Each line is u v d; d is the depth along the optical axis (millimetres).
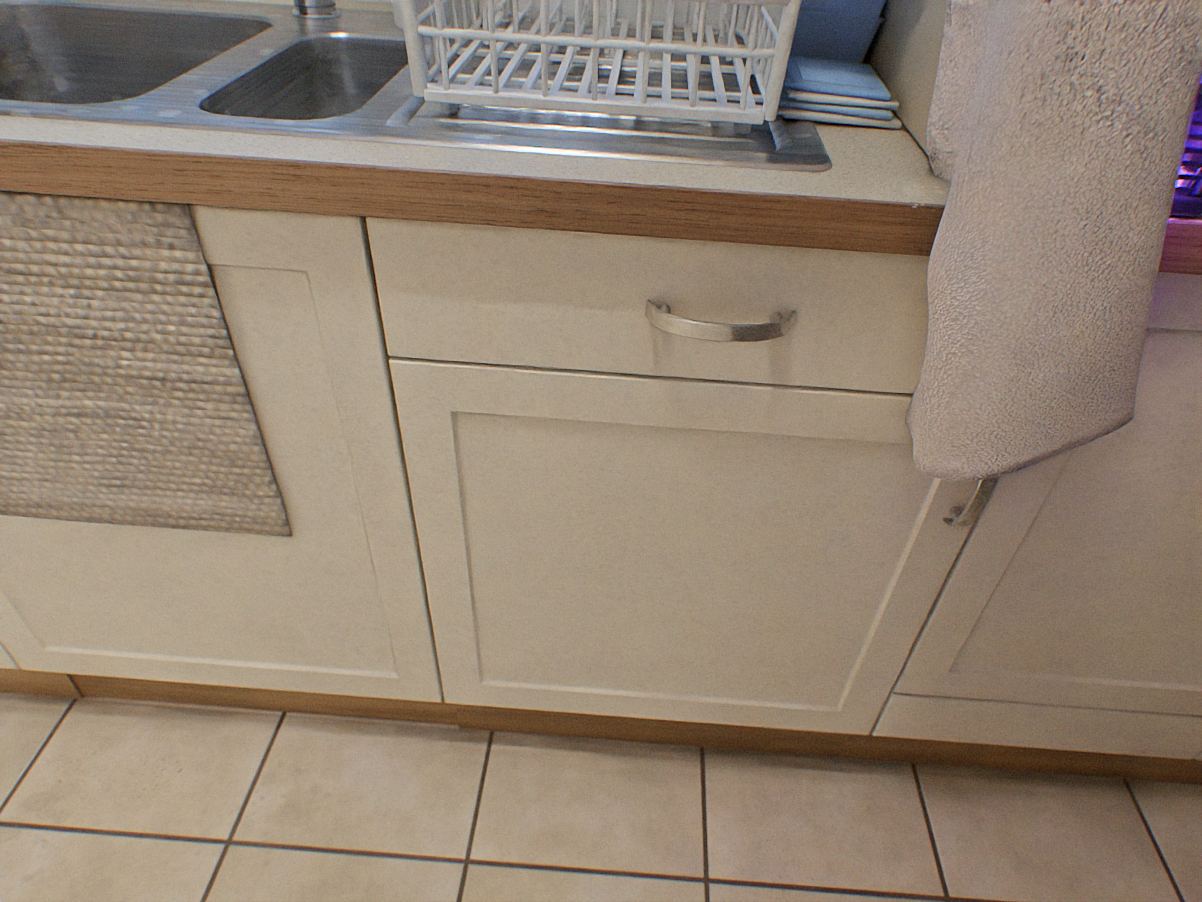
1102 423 598
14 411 769
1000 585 869
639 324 674
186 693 1204
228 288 681
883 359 683
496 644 994
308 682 1066
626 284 651
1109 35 446
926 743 1167
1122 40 445
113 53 970
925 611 897
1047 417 577
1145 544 816
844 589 888
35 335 709
